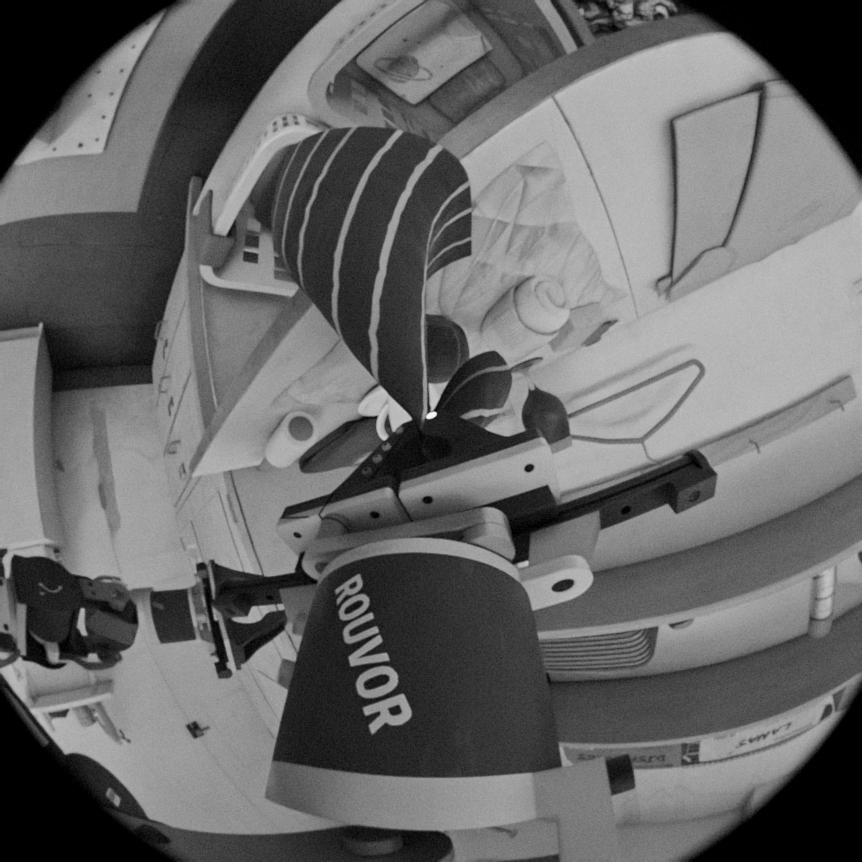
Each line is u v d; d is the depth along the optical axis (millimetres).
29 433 557
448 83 476
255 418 375
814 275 312
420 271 148
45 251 445
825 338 324
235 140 460
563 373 688
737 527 482
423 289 154
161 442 1139
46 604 116
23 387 553
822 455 353
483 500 92
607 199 190
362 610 54
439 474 90
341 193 130
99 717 472
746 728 261
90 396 1020
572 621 519
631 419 611
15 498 466
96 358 1019
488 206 175
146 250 746
